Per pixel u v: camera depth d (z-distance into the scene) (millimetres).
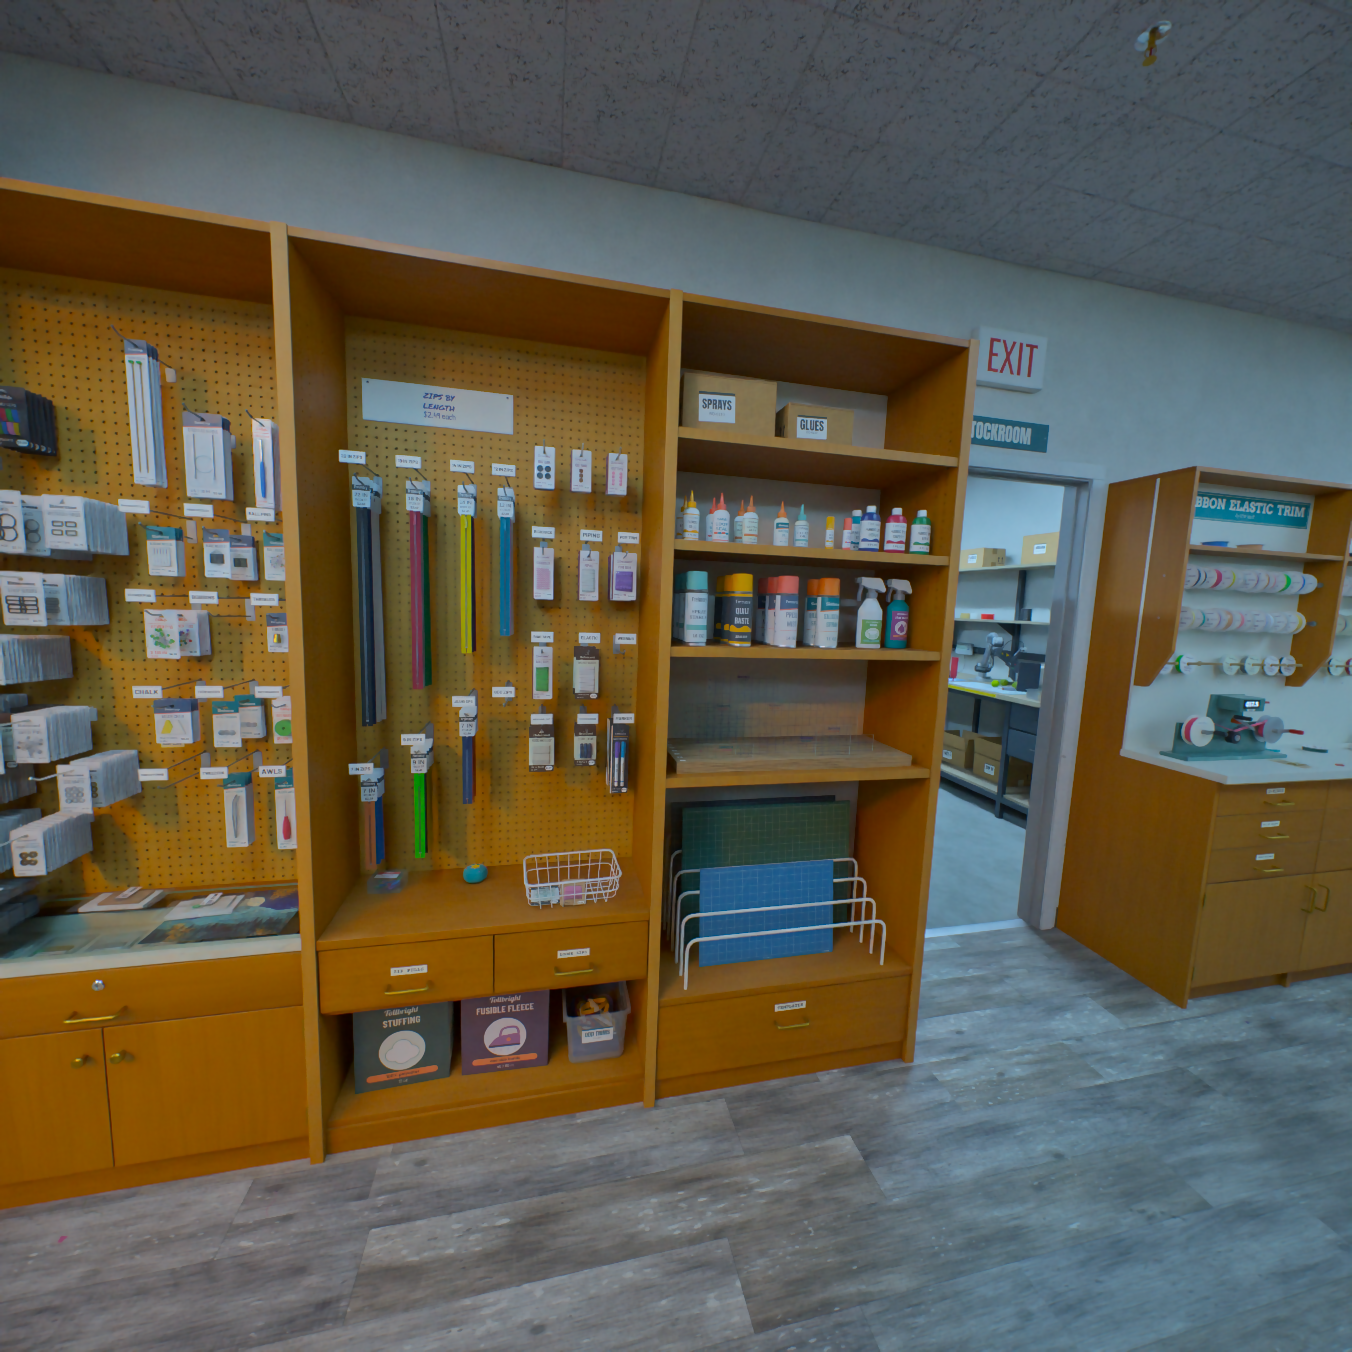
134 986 1315
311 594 1346
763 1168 1484
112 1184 1366
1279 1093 1783
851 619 2047
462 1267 1240
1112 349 2384
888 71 1460
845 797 2130
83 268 1362
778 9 1318
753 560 1815
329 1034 1487
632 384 1735
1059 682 2570
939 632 1705
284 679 1659
